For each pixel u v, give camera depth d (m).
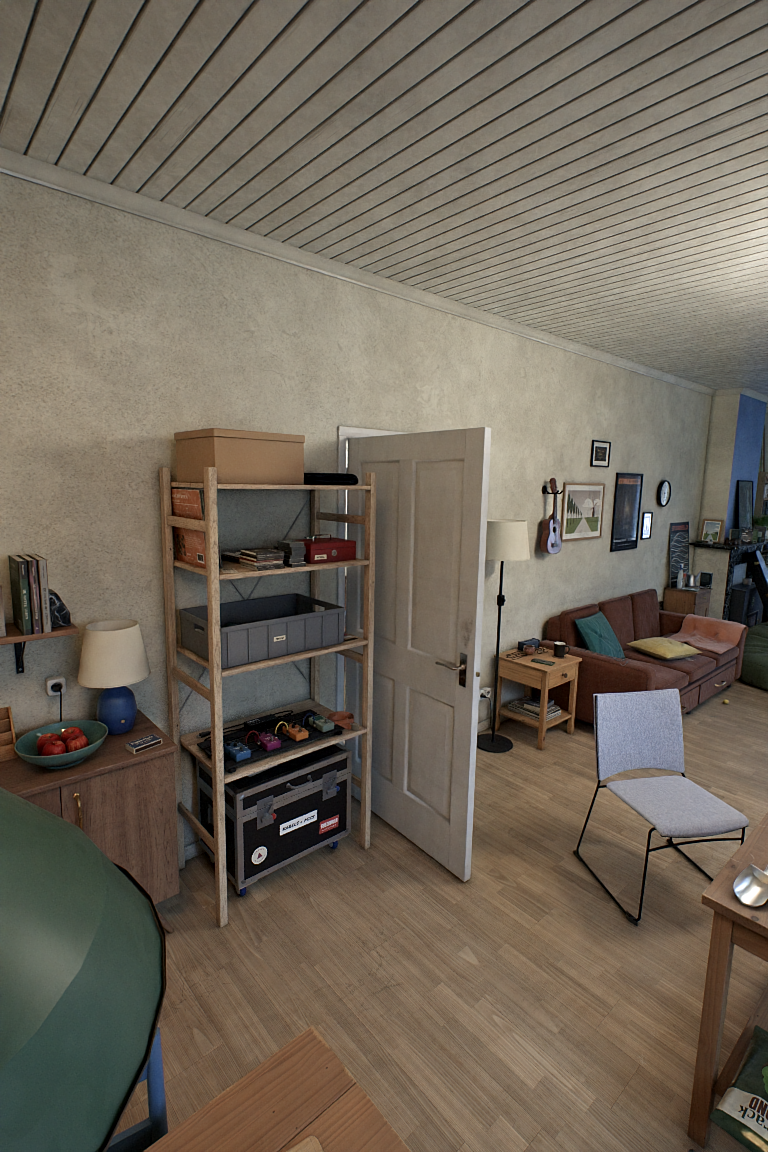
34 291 2.018
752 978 2.101
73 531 2.198
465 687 2.458
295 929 2.288
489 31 1.354
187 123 1.722
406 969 2.111
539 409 4.150
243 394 2.595
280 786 2.442
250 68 1.490
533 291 3.169
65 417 2.131
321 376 2.863
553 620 4.439
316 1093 0.987
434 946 2.218
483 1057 1.793
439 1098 1.671
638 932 2.307
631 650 4.735
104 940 0.308
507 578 4.149
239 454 2.141
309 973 2.086
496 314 3.607
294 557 2.322
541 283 3.035
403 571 2.735
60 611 2.041
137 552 2.369
